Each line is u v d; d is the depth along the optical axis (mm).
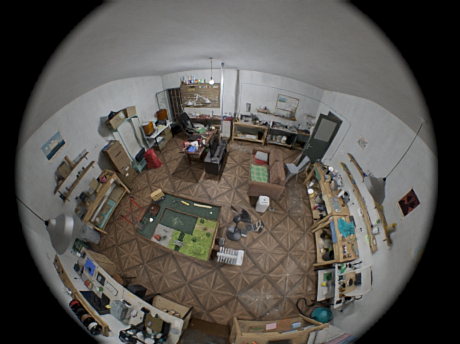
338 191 2025
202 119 4744
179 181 3211
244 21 293
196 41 670
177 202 1952
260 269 1809
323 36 210
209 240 1541
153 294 1174
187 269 1771
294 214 2604
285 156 4120
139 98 2914
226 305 1325
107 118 2036
